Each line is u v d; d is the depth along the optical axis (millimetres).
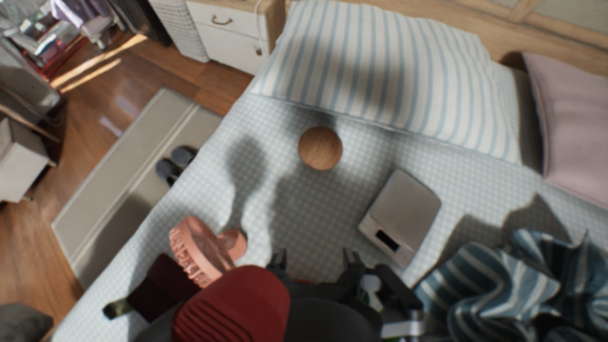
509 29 337
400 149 368
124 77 1620
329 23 499
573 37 223
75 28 2196
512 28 329
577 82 185
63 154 1283
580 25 203
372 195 336
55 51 2056
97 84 1671
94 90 1632
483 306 116
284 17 948
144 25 1576
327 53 447
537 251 140
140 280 335
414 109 325
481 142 250
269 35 880
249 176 441
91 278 723
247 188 424
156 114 1287
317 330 52
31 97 1376
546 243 136
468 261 173
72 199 1033
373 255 268
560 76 216
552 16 246
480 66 302
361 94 378
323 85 423
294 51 495
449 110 287
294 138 465
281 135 478
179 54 1605
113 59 1836
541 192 187
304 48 481
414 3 522
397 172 328
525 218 181
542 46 284
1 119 1204
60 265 783
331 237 314
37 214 1010
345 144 420
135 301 279
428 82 325
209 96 1278
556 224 147
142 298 292
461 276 170
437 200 266
